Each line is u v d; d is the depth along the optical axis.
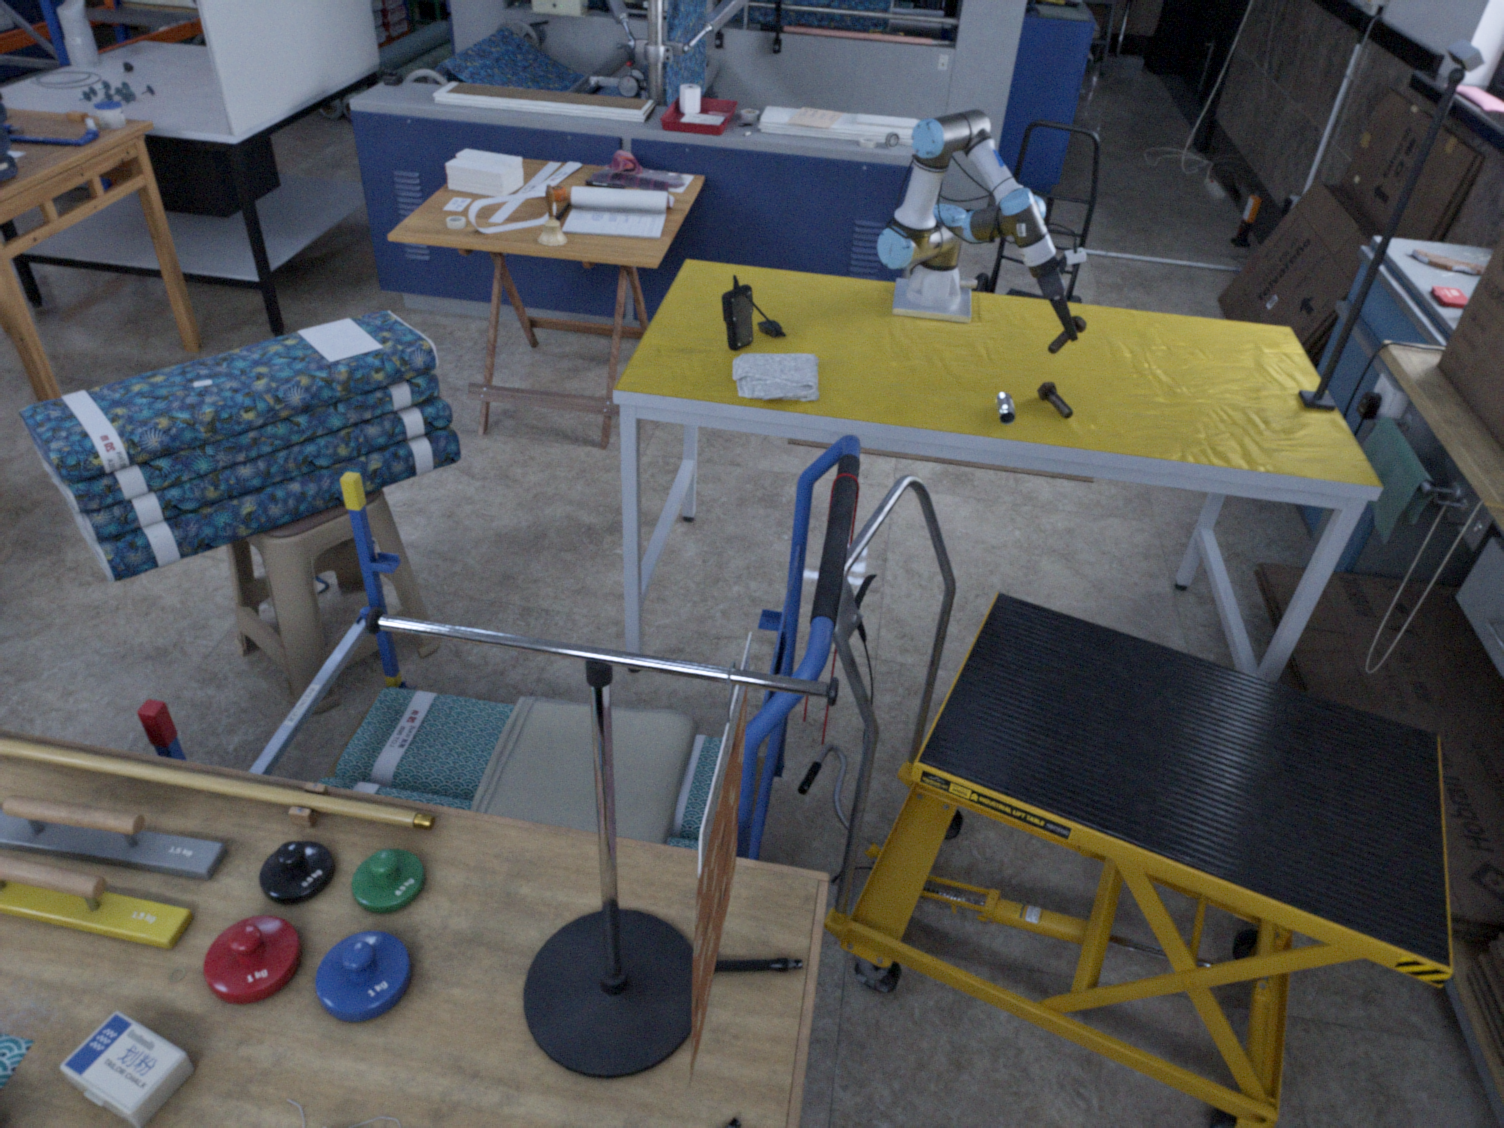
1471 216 3.275
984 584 2.900
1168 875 1.425
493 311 3.363
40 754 1.223
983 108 4.858
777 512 3.127
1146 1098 1.792
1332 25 4.623
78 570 2.759
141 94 3.735
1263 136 5.328
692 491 2.995
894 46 4.765
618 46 4.949
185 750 2.295
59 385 3.514
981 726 1.592
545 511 3.073
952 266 2.388
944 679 2.591
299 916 1.099
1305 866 1.414
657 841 1.830
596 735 0.813
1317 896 1.377
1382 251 1.971
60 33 4.285
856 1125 1.733
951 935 2.024
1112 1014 1.911
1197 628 2.794
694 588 2.825
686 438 2.892
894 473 3.330
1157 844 1.432
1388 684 2.344
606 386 3.690
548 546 2.941
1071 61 5.192
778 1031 1.026
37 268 4.244
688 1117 0.957
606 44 4.969
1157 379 2.226
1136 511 3.225
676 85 4.047
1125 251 4.989
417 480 3.169
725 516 3.098
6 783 1.216
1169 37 7.864
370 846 1.173
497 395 3.365
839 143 3.476
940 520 3.135
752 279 2.544
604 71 4.589
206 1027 1.001
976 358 2.263
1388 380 2.331
